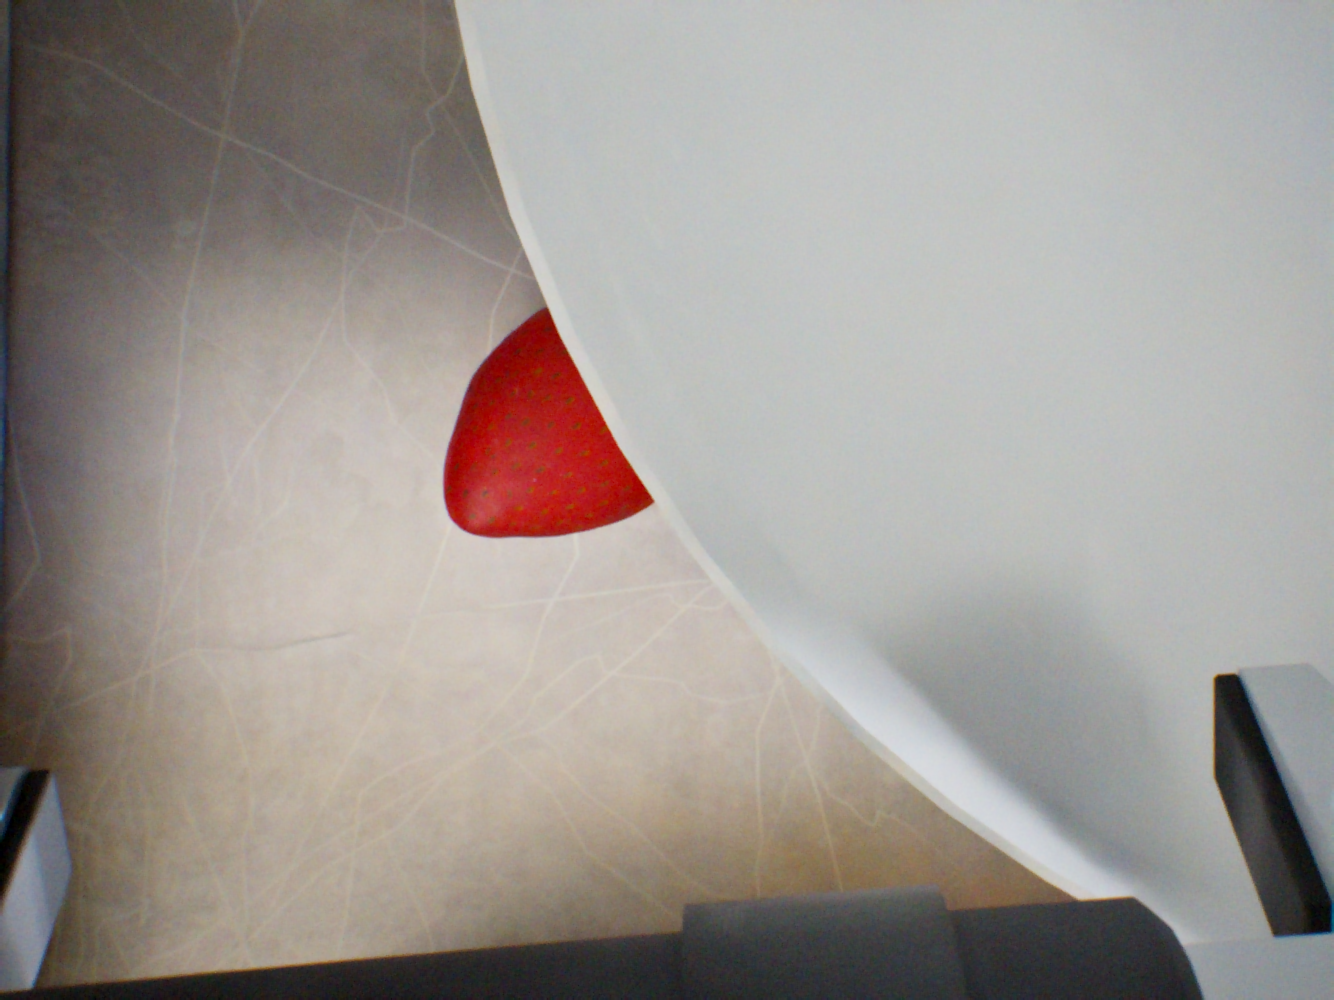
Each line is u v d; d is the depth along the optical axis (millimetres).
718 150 232
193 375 308
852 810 318
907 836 319
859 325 242
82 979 328
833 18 247
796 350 233
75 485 312
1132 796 227
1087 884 220
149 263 305
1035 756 225
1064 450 253
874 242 247
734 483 217
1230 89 272
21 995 124
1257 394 265
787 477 223
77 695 318
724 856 320
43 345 308
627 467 284
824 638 218
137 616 316
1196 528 255
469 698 317
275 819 322
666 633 313
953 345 250
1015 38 264
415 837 321
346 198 302
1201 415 261
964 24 259
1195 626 248
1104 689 236
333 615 315
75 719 319
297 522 312
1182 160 273
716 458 216
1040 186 262
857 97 249
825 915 121
